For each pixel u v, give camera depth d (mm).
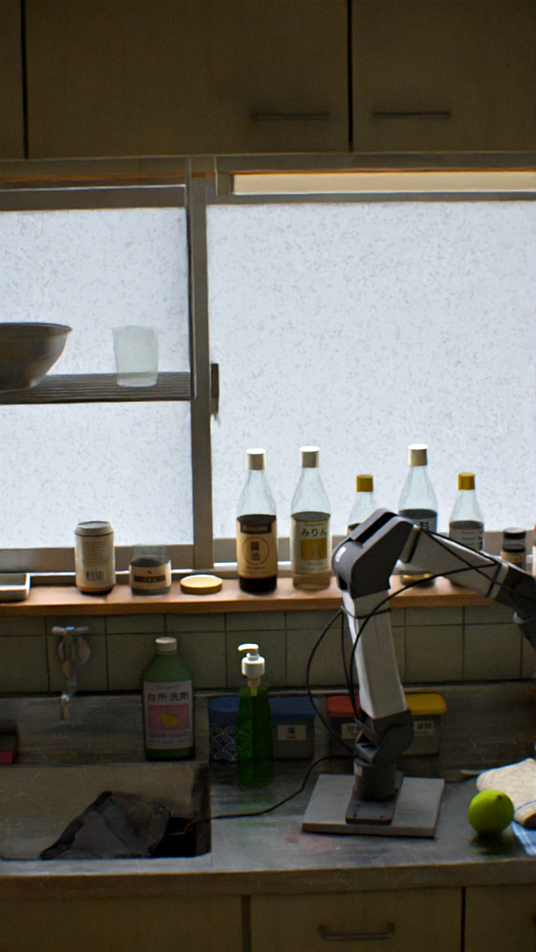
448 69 2598
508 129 2619
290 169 2819
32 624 3104
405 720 2801
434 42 2589
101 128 2594
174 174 2968
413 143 2618
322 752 3101
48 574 3194
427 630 3137
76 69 2575
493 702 3142
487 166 2831
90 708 3112
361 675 2795
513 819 2796
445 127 2615
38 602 3075
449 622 3136
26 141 2610
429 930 2675
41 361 2779
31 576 3189
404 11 2579
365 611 2751
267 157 2814
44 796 3064
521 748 3099
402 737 2796
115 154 2602
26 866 2653
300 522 3099
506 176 2859
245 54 2581
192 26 2570
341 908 2661
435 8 2580
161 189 3067
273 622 3122
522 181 2859
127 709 3116
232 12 2569
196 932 2661
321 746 3129
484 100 2609
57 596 3110
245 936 2683
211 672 3135
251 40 2577
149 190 3066
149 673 3049
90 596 3108
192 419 3149
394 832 2749
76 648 3025
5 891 2615
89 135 2595
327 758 3073
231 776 2999
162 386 2830
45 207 3064
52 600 3086
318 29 2578
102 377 2935
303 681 3146
